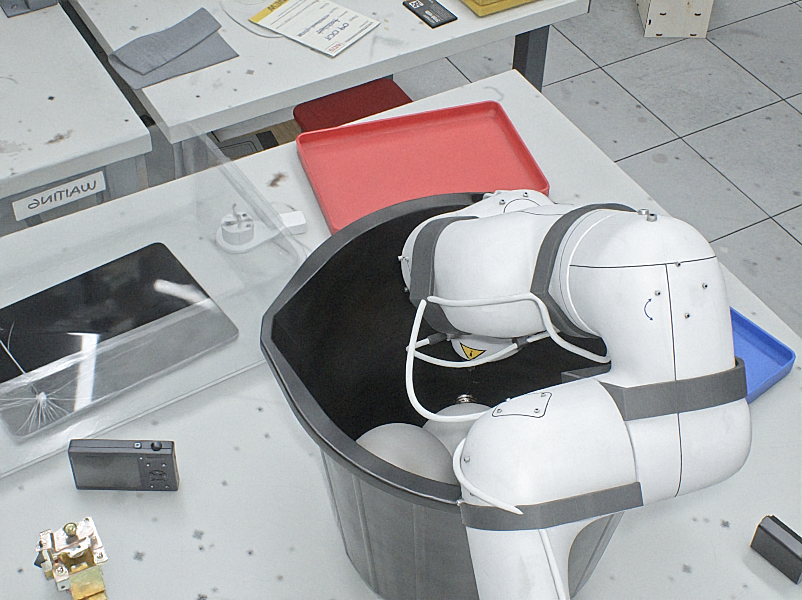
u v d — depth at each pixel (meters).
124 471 1.216
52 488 1.238
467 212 0.967
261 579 1.174
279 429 1.295
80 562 1.126
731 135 2.944
